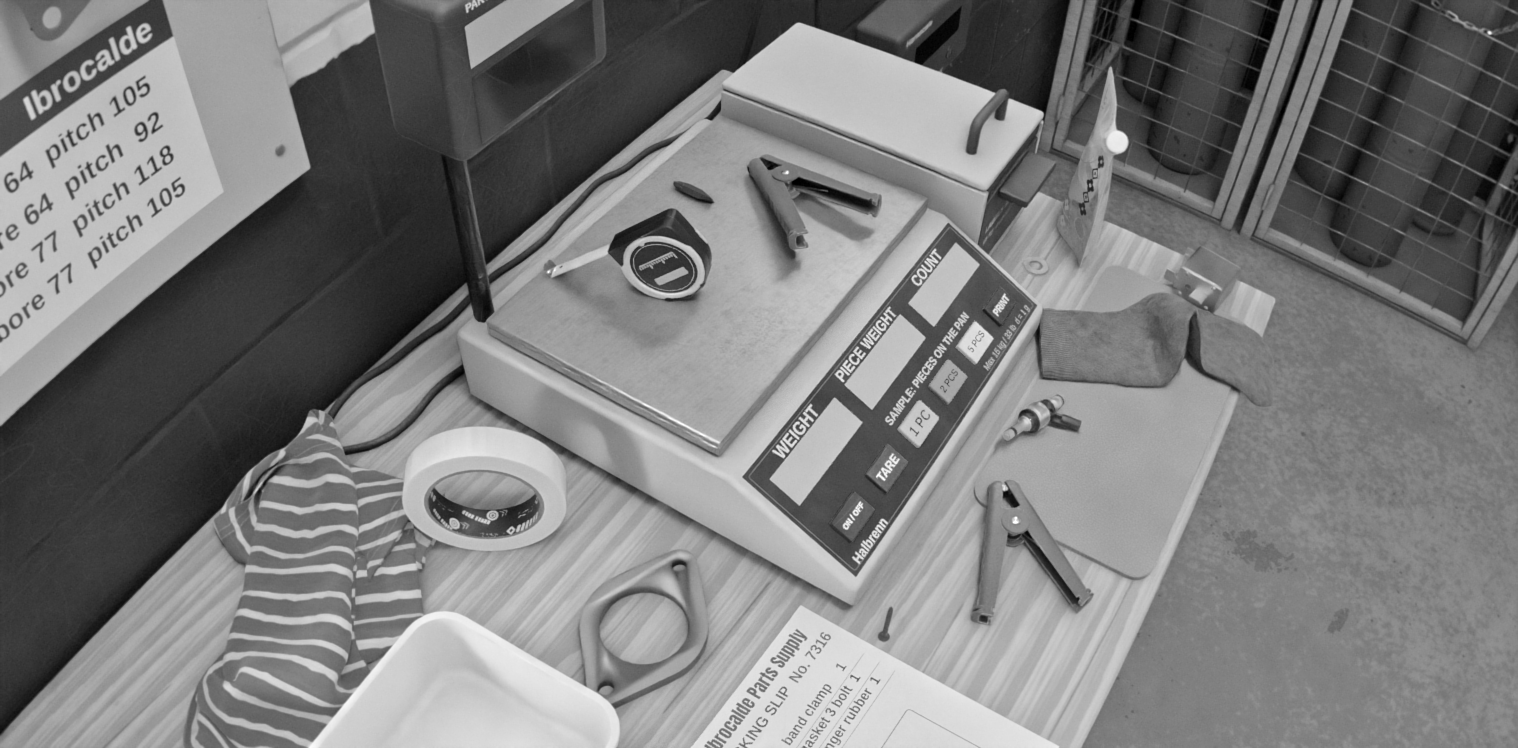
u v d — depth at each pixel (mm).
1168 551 794
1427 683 1664
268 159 684
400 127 601
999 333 875
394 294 894
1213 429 867
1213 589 1803
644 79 1077
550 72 617
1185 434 863
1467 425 2053
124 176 584
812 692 719
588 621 740
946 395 823
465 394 881
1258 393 903
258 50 634
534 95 614
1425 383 2129
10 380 564
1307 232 2420
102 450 676
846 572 734
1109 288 971
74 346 600
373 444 839
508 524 779
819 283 824
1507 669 1670
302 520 782
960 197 889
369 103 771
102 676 698
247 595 729
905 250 875
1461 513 1903
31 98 502
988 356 860
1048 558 769
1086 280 983
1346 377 2134
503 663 683
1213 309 946
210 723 661
